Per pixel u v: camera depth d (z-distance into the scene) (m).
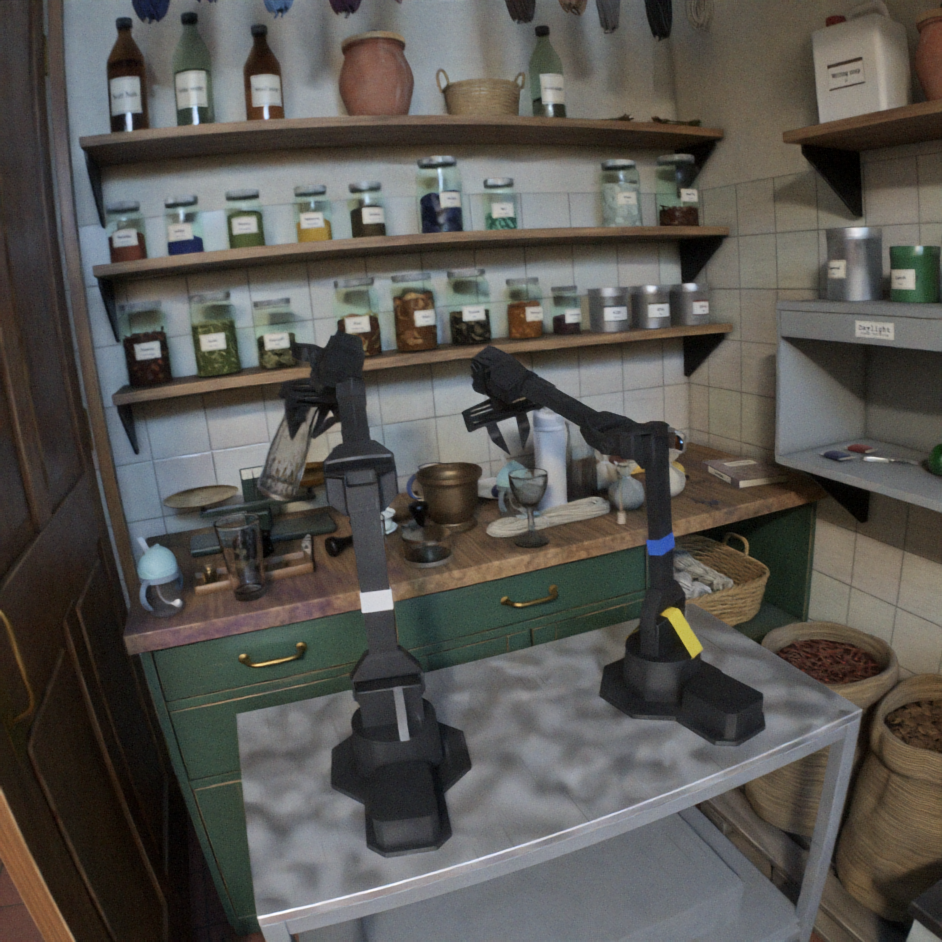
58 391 1.338
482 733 1.064
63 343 1.415
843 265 1.305
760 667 1.162
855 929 1.196
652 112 1.950
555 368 2.021
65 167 1.423
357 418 1.050
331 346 1.153
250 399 1.740
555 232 1.688
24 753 0.759
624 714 1.078
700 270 2.039
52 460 1.216
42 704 0.904
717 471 1.813
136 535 1.708
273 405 1.764
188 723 1.256
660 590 1.076
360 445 1.007
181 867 1.548
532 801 0.902
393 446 1.901
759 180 1.728
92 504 1.500
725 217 1.886
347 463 0.995
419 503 1.512
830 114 1.269
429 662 1.410
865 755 1.401
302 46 1.581
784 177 1.643
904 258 1.189
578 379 2.055
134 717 1.506
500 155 1.823
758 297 1.830
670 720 1.047
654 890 1.160
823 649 1.569
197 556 1.526
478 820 0.874
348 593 1.295
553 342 1.751
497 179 1.693
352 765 0.991
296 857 0.821
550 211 1.909
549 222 1.916
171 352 1.645
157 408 1.662
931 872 1.105
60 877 0.756
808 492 1.663
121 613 1.603
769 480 1.720
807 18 1.428
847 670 1.456
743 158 1.763
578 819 0.859
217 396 1.709
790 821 1.472
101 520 1.571
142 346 1.471
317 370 1.215
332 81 1.628
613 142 1.859
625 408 2.134
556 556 1.435
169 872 1.400
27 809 0.721
